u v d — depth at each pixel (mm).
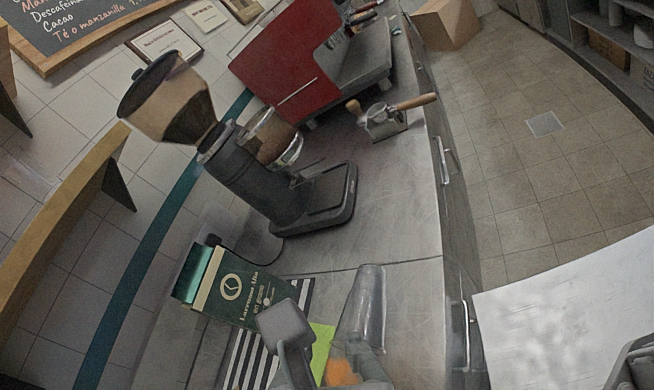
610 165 888
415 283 414
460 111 1865
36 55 375
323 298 522
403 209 534
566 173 1048
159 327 469
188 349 541
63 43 437
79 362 340
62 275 375
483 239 1193
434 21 2306
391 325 392
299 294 573
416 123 681
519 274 970
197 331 579
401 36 1193
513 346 331
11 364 238
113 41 576
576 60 1300
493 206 1257
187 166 707
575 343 267
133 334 453
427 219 479
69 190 285
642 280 239
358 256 535
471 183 1439
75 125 465
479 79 1928
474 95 1860
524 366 300
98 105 521
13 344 255
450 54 2470
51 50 411
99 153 335
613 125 953
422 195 522
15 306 229
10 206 319
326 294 524
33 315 303
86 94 497
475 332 640
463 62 2226
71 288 382
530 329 328
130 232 527
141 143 606
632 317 226
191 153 731
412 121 698
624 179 809
